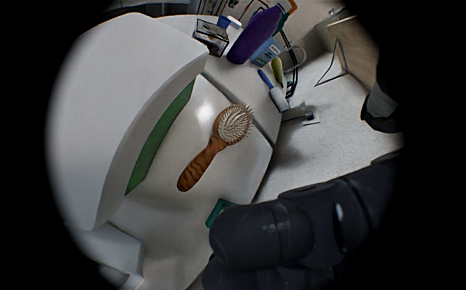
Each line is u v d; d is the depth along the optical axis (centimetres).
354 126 12.1
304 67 55.8
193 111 17.3
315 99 31.0
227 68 22.9
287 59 72.4
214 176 18.4
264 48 21.9
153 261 7.7
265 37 13.9
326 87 26.8
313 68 42.8
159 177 13.1
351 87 14.5
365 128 9.0
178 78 5.7
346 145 13.1
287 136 36.7
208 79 21.5
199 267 12.3
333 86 22.9
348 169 10.6
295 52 59.6
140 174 8.6
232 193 20.2
